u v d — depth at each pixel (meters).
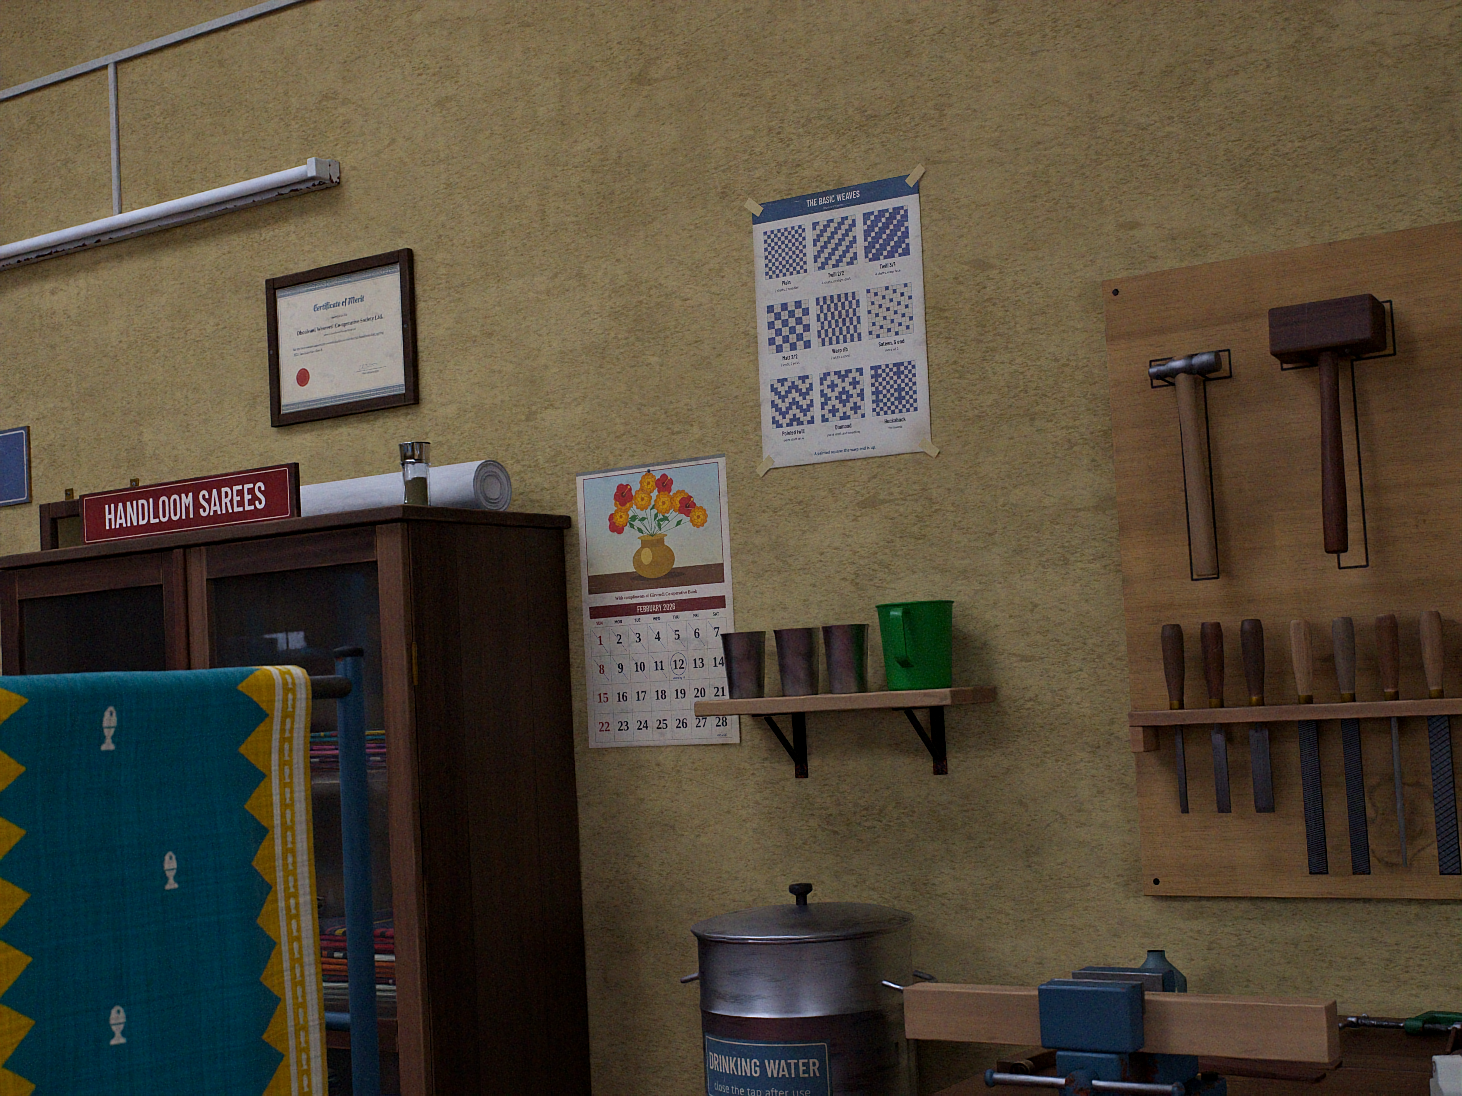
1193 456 2.631
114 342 3.924
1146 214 2.737
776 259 3.067
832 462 3.004
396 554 2.950
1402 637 2.511
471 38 3.428
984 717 2.853
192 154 3.813
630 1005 3.186
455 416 3.425
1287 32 2.634
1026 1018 2.042
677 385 3.167
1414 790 2.498
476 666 3.068
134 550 3.253
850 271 2.993
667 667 3.162
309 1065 1.761
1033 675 2.812
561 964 3.183
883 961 2.646
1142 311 2.715
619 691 3.213
